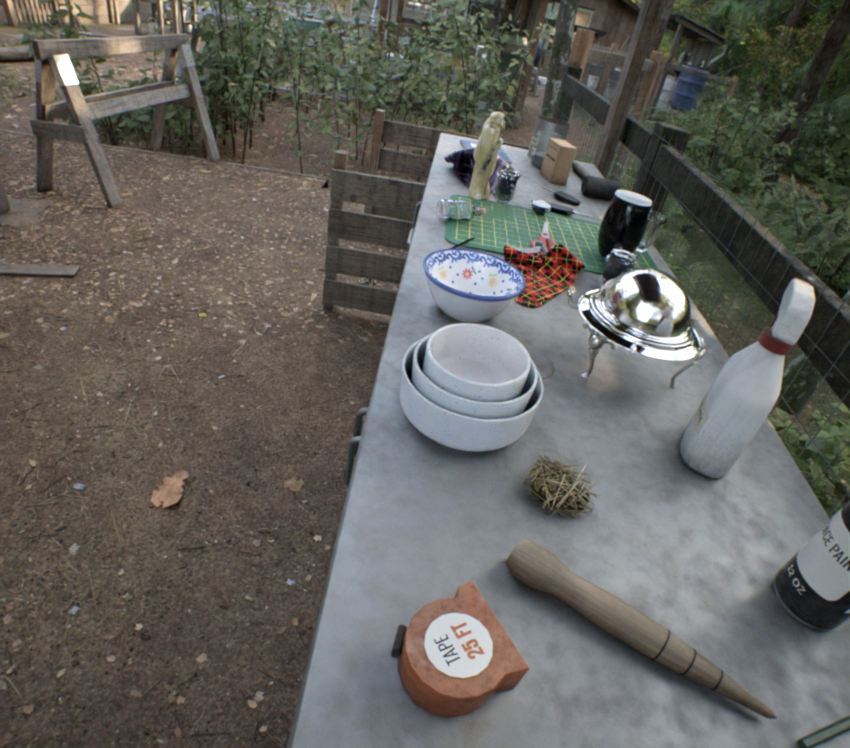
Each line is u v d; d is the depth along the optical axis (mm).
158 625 1126
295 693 1069
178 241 2638
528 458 560
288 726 1012
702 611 435
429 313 765
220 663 1089
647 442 613
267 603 1227
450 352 606
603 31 15143
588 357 743
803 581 428
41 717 934
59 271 2201
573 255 957
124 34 9517
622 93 1636
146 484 1433
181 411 1687
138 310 2096
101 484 1400
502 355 597
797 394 2242
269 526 1406
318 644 365
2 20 8820
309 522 1441
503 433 526
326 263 2180
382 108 4027
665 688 374
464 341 602
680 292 639
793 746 350
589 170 1693
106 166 2774
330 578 411
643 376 728
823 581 411
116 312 2055
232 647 1123
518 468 545
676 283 646
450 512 485
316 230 2996
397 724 329
